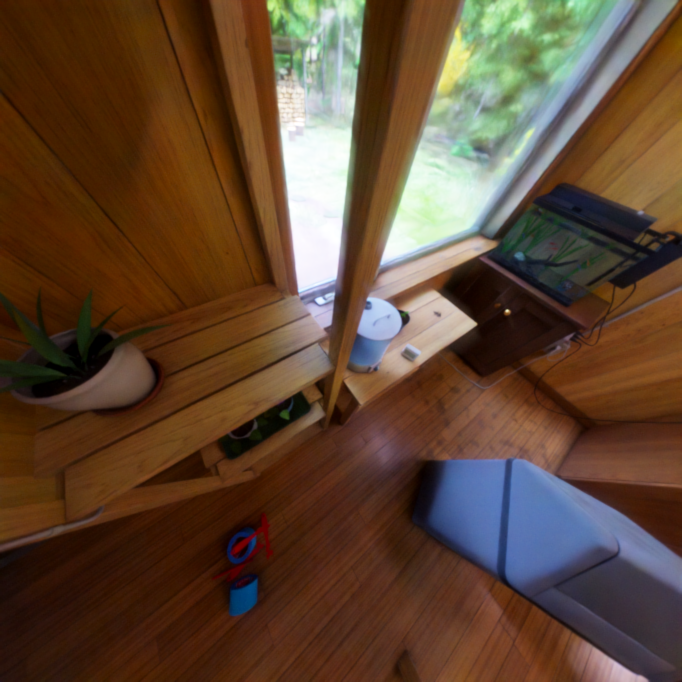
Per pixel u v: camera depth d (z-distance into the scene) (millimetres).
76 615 811
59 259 300
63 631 787
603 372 1243
